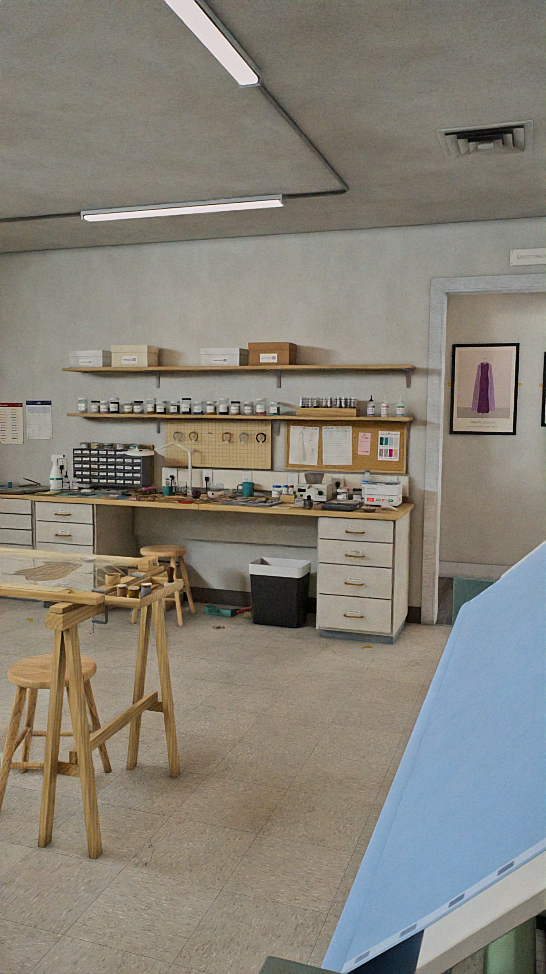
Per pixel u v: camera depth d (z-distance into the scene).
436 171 3.622
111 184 3.880
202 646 4.363
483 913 0.567
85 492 5.246
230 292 5.094
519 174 3.656
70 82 2.670
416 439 4.791
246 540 5.148
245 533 5.146
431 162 3.492
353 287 4.830
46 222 4.687
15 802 2.619
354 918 0.722
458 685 1.243
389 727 3.269
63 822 2.496
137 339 5.343
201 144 3.283
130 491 5.336
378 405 4.847
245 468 5.173
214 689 3.694
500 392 5.978
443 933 0.586
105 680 3.803
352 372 4.881
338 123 3.028
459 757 0.924
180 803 2.623
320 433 4.970
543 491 5.953
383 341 4.801
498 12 2.176
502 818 0.684
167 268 5.222
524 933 1.772
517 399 5.953
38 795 2.668
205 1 2.132
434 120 2.988
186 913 2.051
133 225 4.743
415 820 0.841
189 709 3.445
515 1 2.117
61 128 3.110
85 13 2.203
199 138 3.210
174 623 4.826
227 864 2.273
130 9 2.178
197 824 2.491
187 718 3.345
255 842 2.390
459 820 0.755
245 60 2.441
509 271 4.528
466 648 1.455
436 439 4.736
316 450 4.988
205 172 3.670
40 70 2.578
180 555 4.824
